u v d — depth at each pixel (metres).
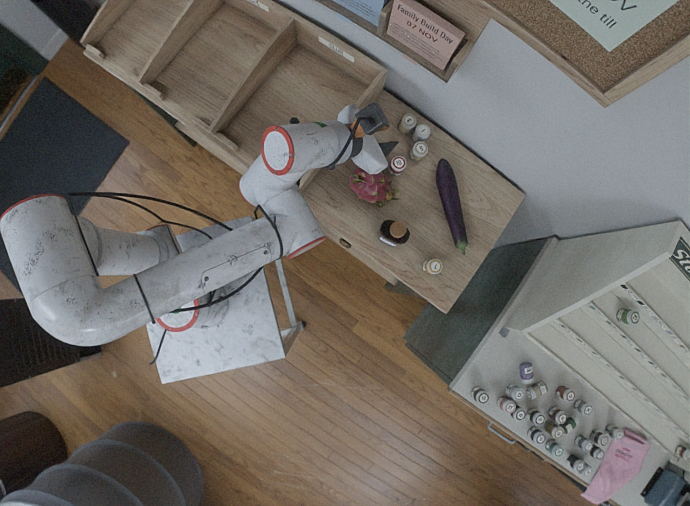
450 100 0.819
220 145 0.929
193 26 0.911
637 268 0.621
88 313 0.499
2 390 1.787
